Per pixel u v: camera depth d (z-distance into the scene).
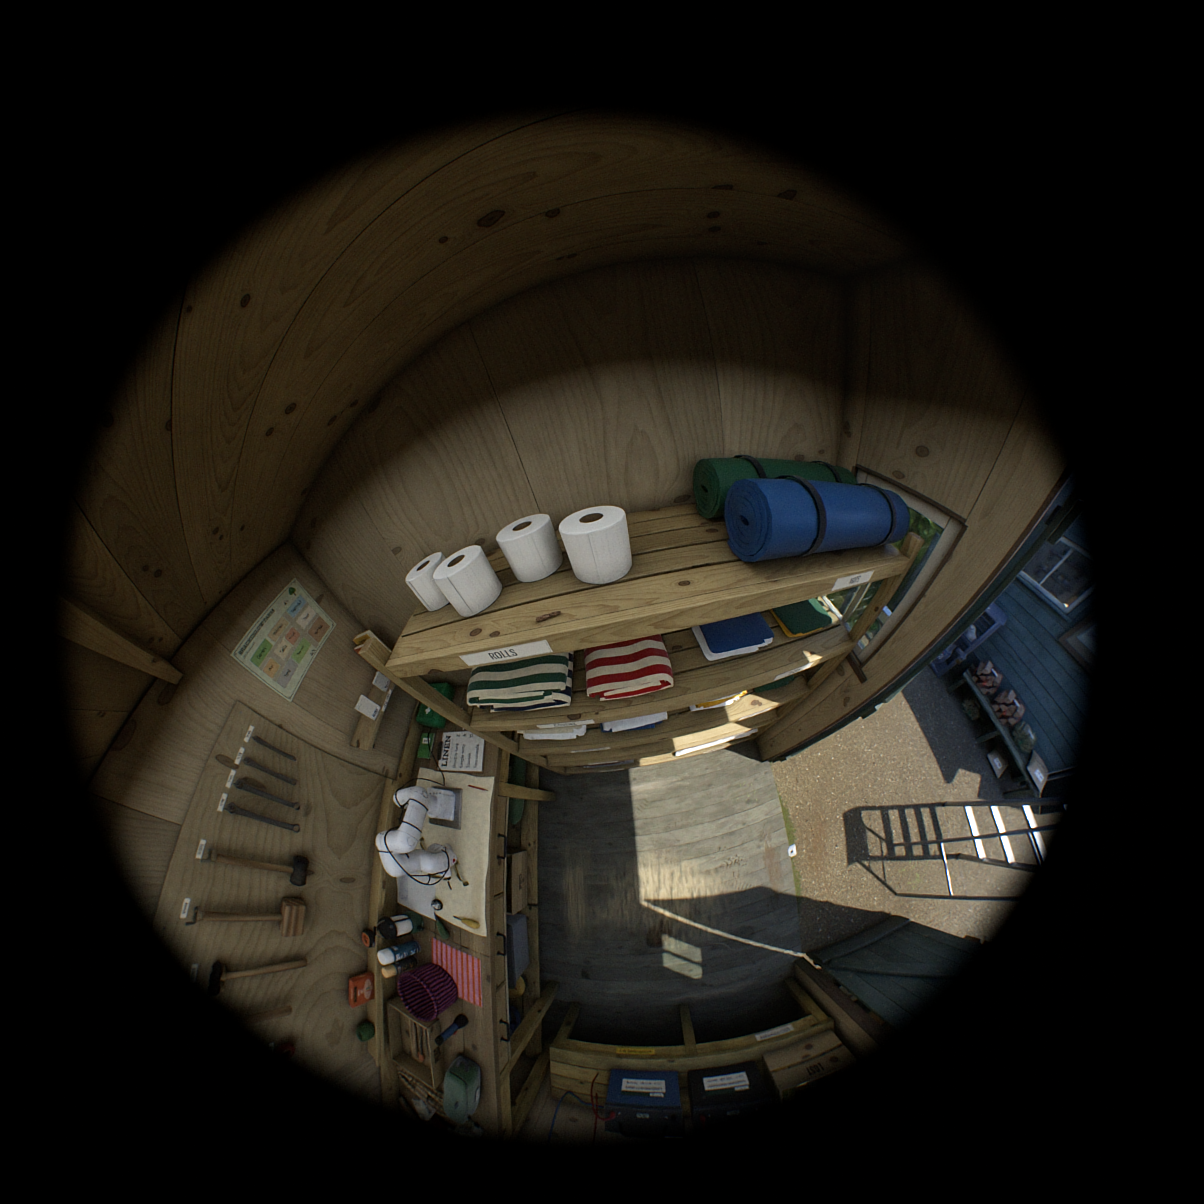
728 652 0.578
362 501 0.468
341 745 0.595
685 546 0.419
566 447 0.454
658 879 0.856
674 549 0.411
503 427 0.405
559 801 1.414
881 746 0.670
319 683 0.577
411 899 0.411
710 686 0.558
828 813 0.659
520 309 0.187
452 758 0.932
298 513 0.407
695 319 0.181
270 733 0.302
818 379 0.182
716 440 0.410
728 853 0.827
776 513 0.227
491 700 0.619
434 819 0.708
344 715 0.661
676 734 0.806
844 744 0.893
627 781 1.408
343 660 0.725
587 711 0.616
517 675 0.622
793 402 0.266
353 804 0.517
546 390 0.347
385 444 0.370
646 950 0.481
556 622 0.358
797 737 0.809
